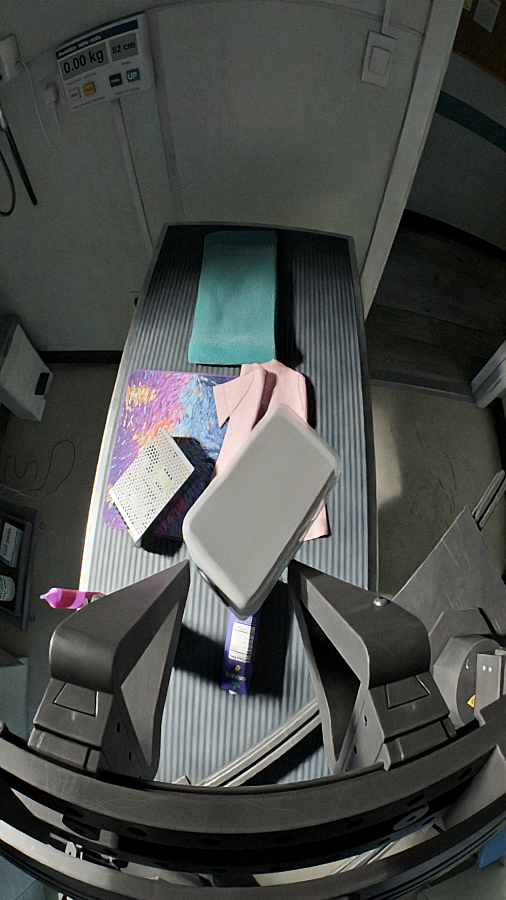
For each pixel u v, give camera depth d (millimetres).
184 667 464
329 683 93
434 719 52
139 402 611
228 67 535
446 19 332
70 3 314
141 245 991
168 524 538
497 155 1413
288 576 138
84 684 56
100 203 833
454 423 1550
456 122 1350
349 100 577
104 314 1284
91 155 689
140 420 599
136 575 509
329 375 647
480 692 335
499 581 478
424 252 1998
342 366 656
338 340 677
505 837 497
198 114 635
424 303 1821
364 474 582
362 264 1003
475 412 1580
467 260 2031
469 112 1255
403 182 719
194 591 506
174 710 438
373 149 672
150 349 656
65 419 1485
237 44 488
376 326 1730
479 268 2018
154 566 516
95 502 551
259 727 436
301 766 413
